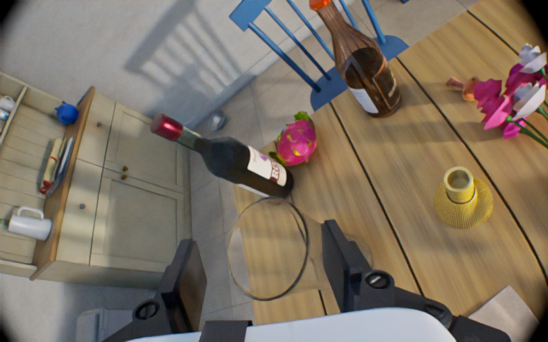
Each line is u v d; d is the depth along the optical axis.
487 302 0.304
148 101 2.086
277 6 1.647
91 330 1.208
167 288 0.103
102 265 1.329
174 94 2.080
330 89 0.978
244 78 2.061
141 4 1.472
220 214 1.819
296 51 1.879
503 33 0.384
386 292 0.092
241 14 0.781
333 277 0.125
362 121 0.508
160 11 1.533
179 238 1.811
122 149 1.781
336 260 0.114
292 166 0.580
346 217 0.466
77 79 1.780
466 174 0.289
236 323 0.070
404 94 0.471
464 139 0.385
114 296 1.695
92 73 1.772
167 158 2.082
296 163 0.530
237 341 0.064
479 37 0.410
